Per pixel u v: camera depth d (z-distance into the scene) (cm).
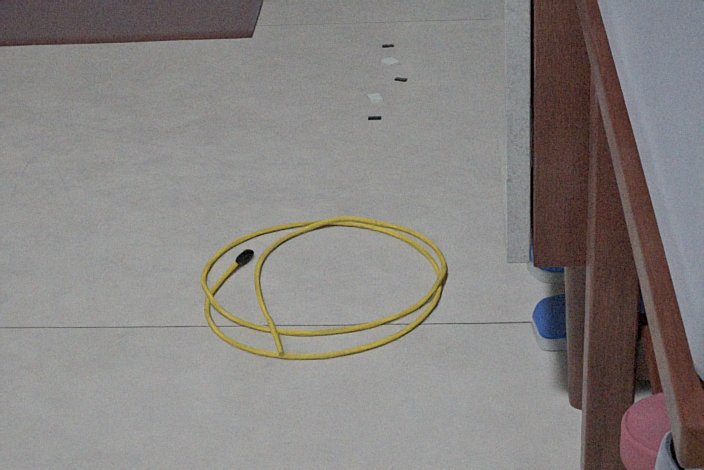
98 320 132.6
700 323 48.8
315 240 144.4
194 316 132.4
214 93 180.3
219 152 164.4
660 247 59.9
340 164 159.9
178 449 114.3
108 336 130.0
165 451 114.1
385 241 143.4
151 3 212.1
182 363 125.5
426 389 120.0
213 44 196.1
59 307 135.1
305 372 123.3
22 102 181.3
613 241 96.8
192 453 113.7
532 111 101.9
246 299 134.7
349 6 207.1
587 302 100.8
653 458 83.1
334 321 130.4
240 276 138.7
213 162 162.1
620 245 96.9
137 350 127.7
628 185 65.4
